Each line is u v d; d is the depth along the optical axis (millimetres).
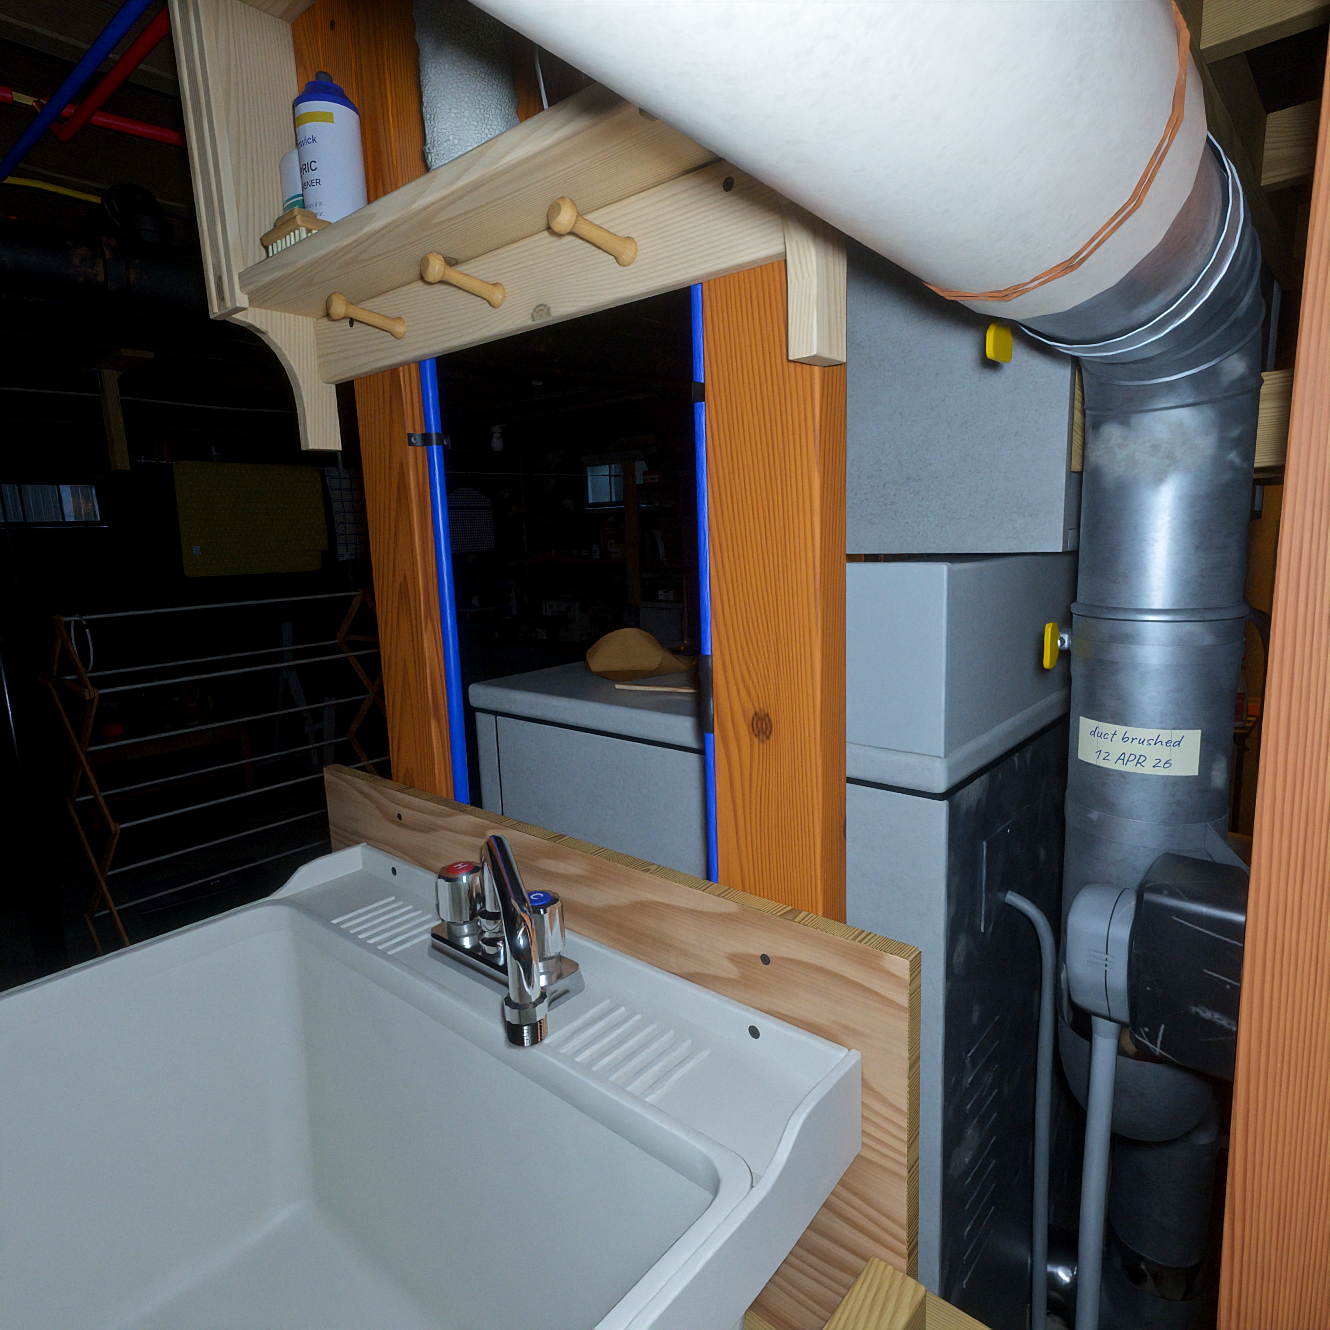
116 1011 751
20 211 1615
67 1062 725
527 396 3605
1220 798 582
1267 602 3189
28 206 1623
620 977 668
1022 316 369
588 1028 613
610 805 1053
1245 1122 480
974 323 761
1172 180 312
